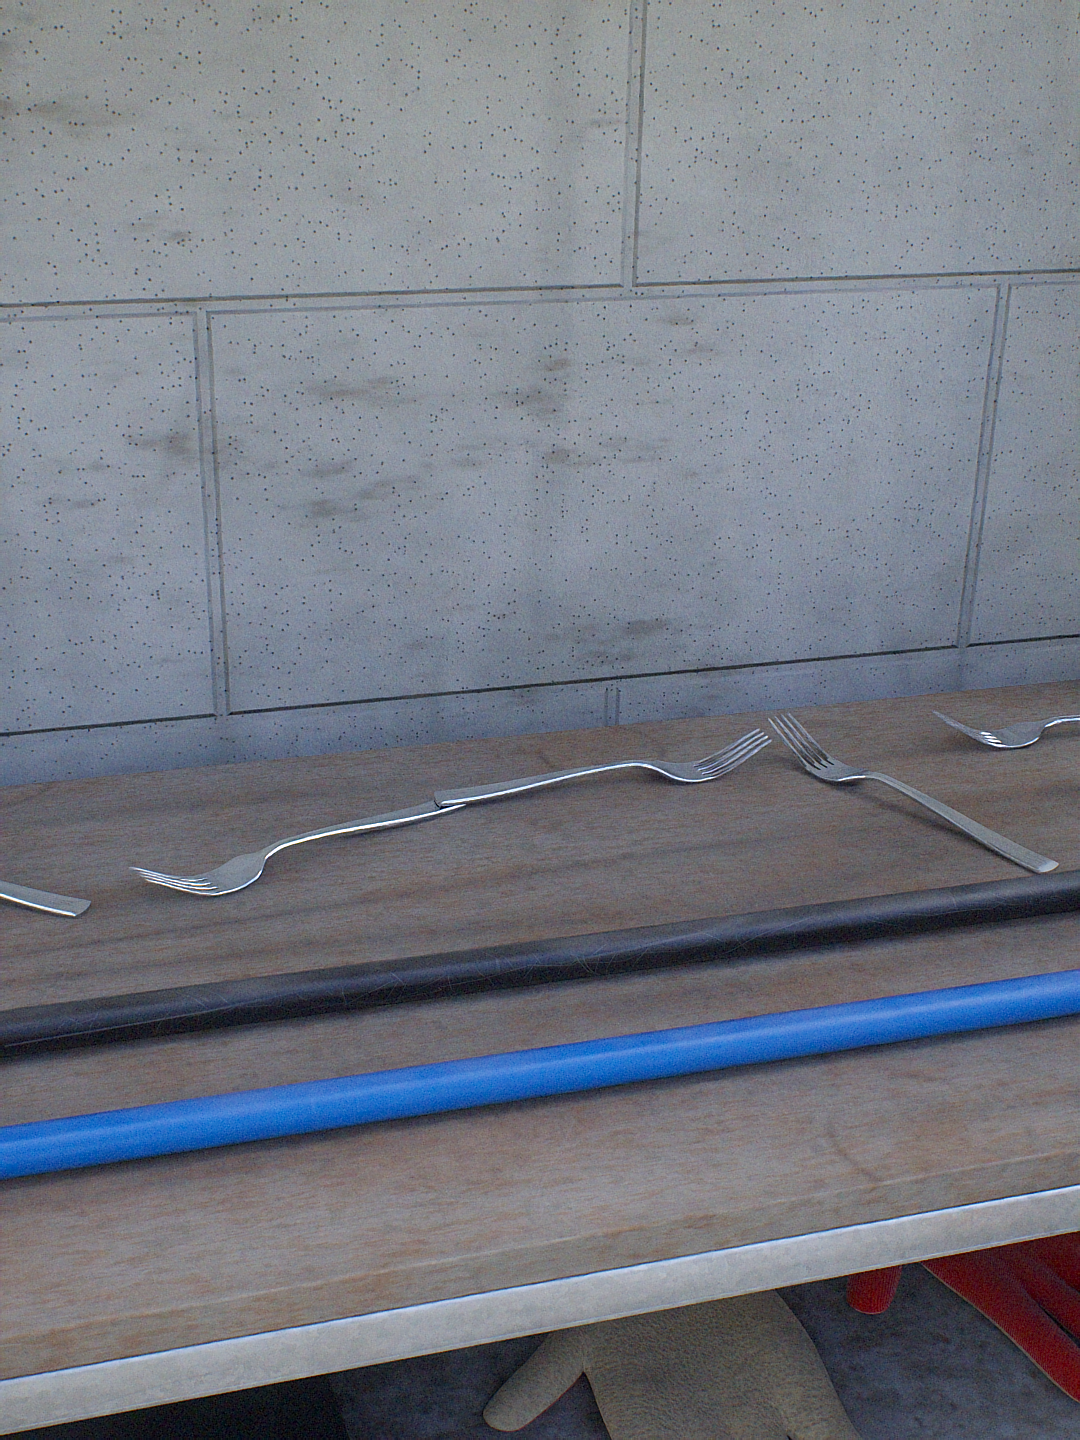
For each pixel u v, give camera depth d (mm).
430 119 908
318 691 1009
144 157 877
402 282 935
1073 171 1016
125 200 882
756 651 1077
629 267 966
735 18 931
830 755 983
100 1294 585
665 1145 662
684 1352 863
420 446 971
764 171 966
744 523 1042
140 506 941
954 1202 659
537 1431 828
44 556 937
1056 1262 928
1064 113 1001
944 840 892
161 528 949
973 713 1040
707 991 760
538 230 944
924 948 796
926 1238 661
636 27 919
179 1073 698
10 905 816
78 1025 699
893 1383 859
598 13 911
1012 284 1032
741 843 885
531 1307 622
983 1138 670
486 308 953
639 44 923
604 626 1043
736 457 1025
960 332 1035
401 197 919
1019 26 975
